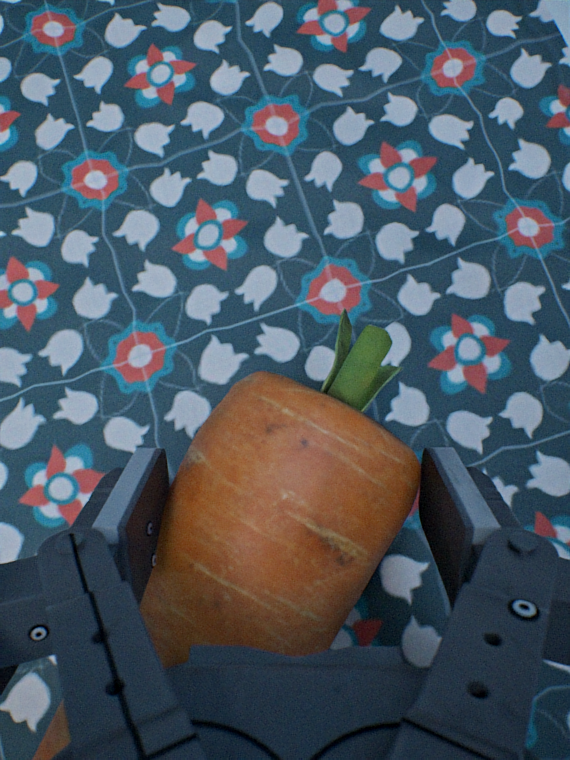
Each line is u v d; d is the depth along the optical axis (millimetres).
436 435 183
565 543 175
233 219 202
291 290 195
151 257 200
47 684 171
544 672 167
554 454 181
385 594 173
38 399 190
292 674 76
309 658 80
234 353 191
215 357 191
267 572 121
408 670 77
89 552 100
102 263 200
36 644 100
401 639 171
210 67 216
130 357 192
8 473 185
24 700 170
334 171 205
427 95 210
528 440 182
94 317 195
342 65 214
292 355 190
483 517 110
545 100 209
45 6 224
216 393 188
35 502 182
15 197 206
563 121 207
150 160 208
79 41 220
